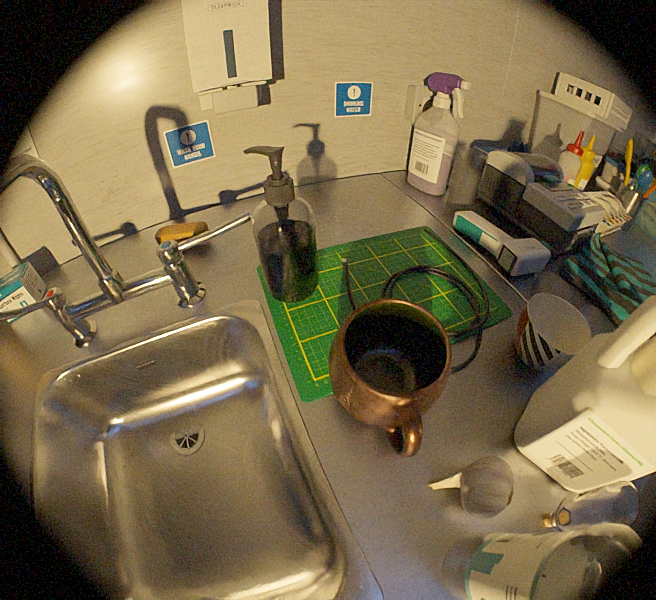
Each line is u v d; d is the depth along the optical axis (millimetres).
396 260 407
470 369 297
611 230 531
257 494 331
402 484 221
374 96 486
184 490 321
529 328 265
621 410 128
